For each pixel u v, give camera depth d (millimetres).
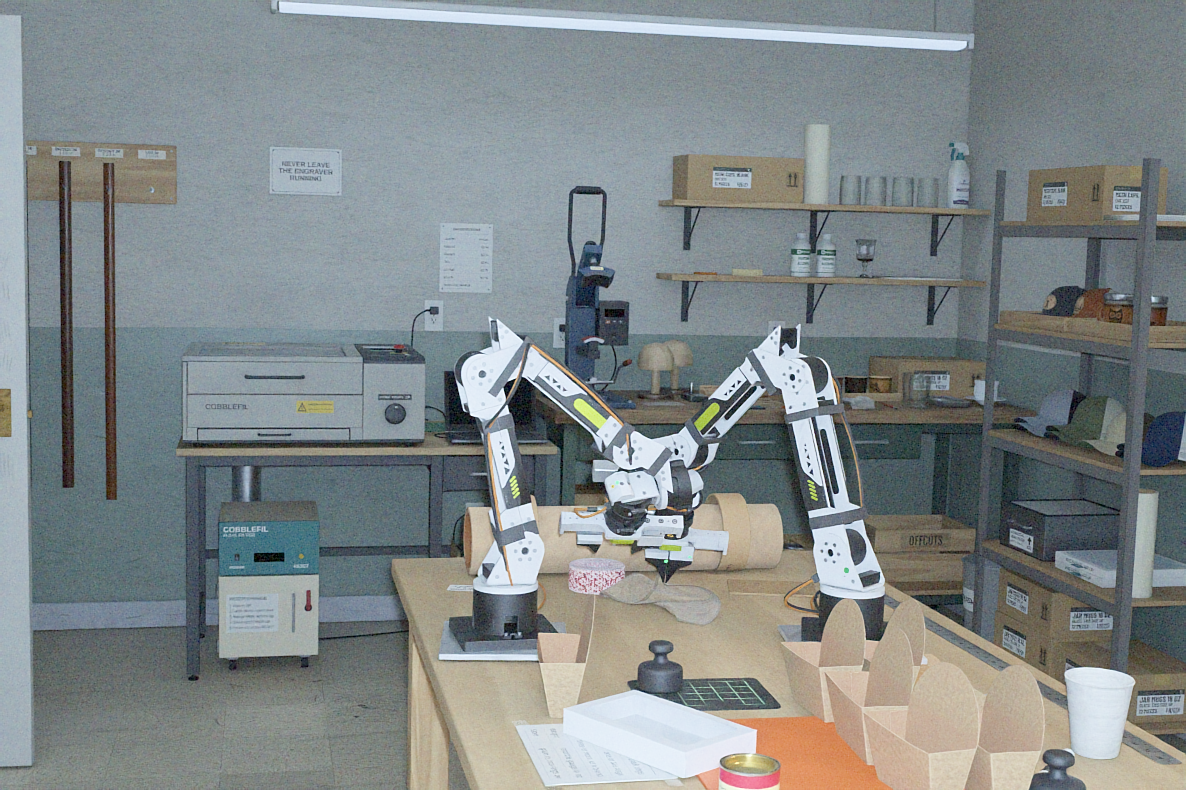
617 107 5825
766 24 5260
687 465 2371
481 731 1826
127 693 4861
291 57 5548
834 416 5408
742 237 5989
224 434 4920
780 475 6134
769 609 2468
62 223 5376
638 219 5892
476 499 5878
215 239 5562
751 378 2283
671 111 5872
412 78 5649
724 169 5703
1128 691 1773
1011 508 5044
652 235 5911
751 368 2278
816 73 5979
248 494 5565
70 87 5398
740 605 2489
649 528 2307
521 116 5751
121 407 5558
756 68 5925
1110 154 5104
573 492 5271
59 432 5521
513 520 2161
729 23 5232
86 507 5571
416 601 2458
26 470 4082
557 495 5946
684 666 2126
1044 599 4851
